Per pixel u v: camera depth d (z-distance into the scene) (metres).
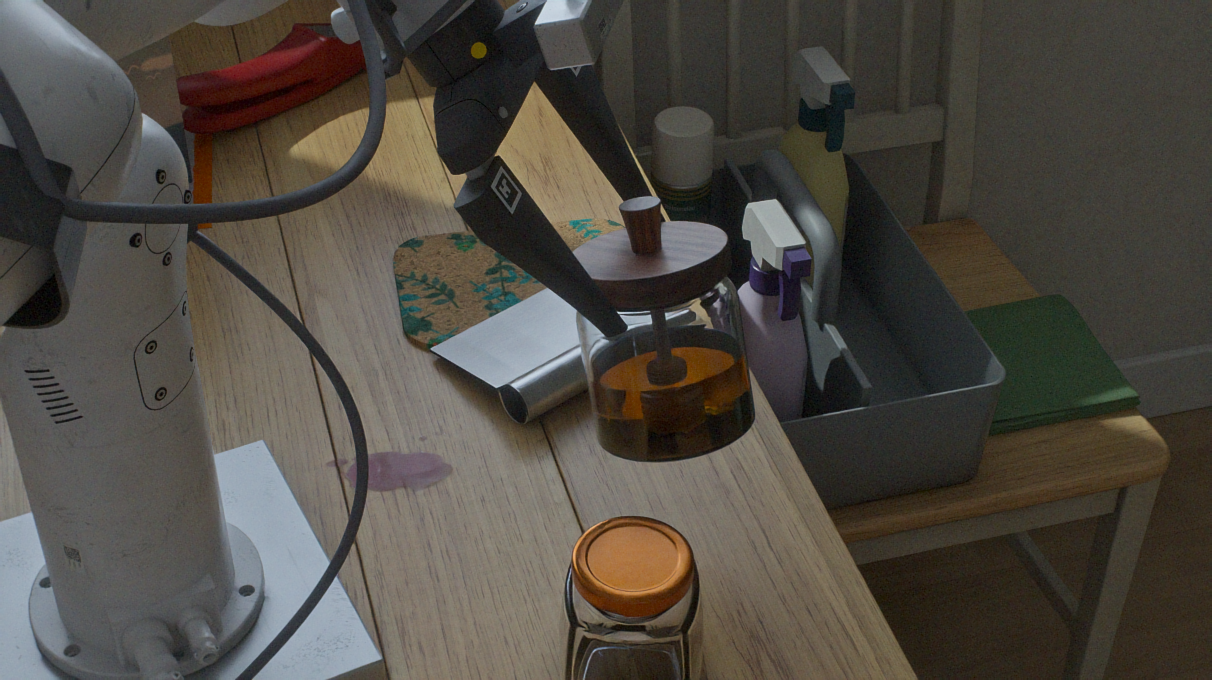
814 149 1.591
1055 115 1.932
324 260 1.255
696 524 1.051
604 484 1.078
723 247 0.944
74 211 0.522
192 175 1.337
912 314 1.605
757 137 1.717
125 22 0.641
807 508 1.103
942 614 1.999
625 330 0.930
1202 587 2.034
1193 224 2.092
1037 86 1.901
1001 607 2.008
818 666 0.967
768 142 1.722
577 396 1.142
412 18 0.853
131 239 0.778
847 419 1.412
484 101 0.869
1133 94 1.944
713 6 1.729
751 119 1.824
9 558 1.002
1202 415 2.268
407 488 1.074
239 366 1.163
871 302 1.691
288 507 1.036
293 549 1.009
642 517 0.909
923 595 2.021
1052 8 1.843
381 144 1.374
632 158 0.991
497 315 1.196
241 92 1.360
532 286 1.226
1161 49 1.916
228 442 1.105
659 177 1.583
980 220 1.995
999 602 2.014
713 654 0.973
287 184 1.330
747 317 1.410
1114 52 1.901
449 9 0.822
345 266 1.250
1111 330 2.164
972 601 2.015
